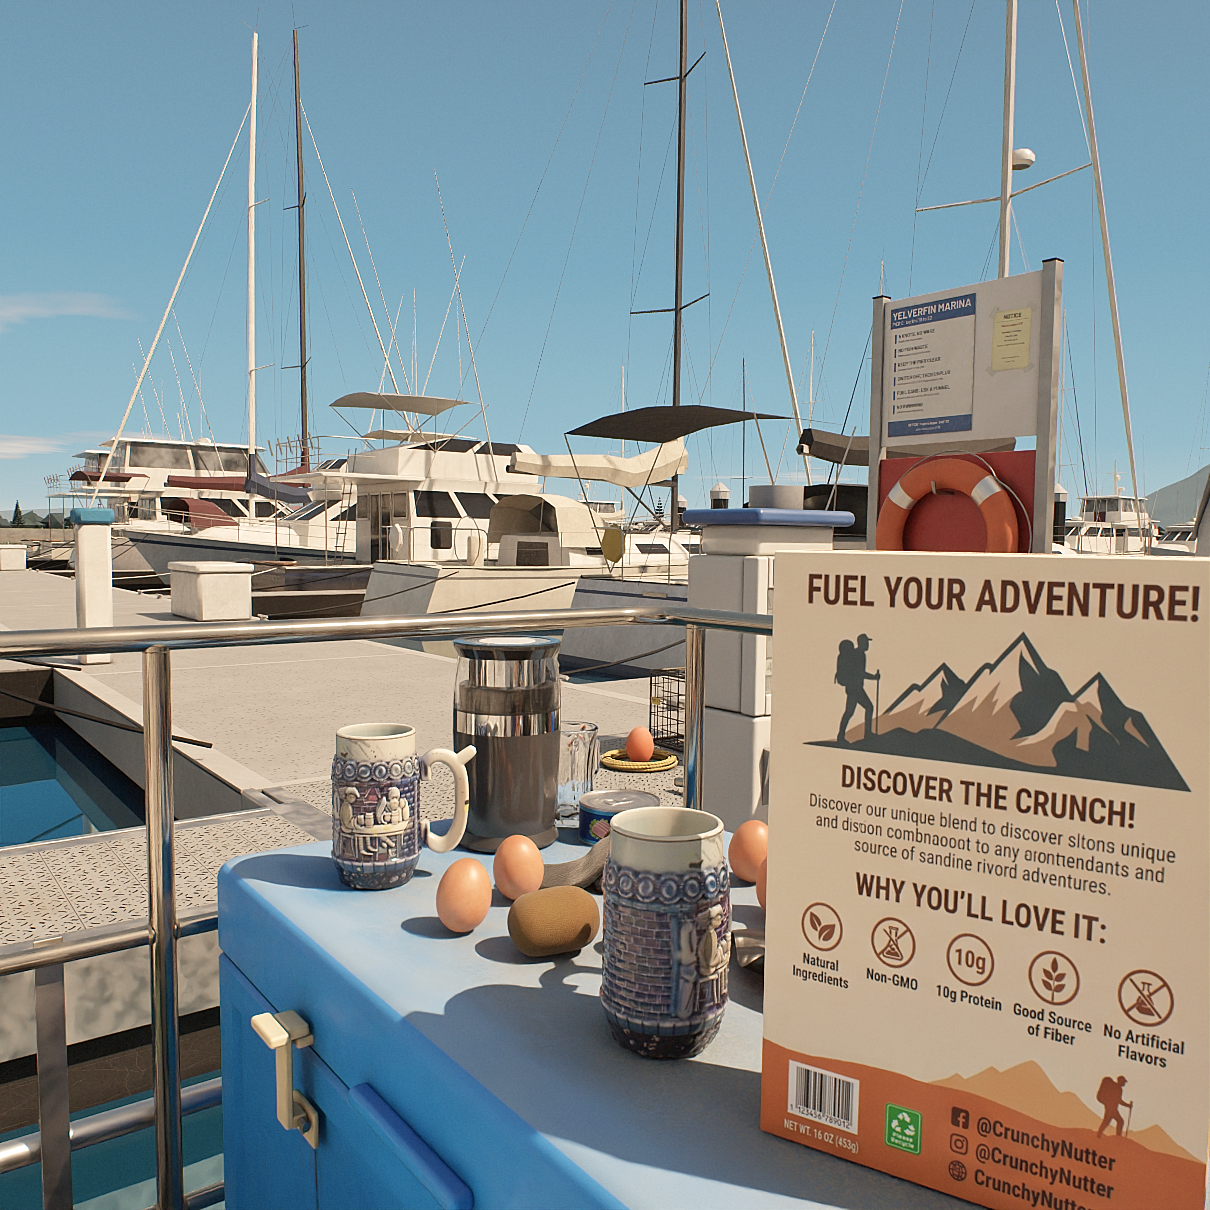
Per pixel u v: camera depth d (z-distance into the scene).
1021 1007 0.450
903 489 3.830
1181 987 0.415
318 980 0.753
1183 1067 0.416
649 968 0.586
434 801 3.377
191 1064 2.330
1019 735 0.445
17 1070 2.107
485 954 0.748
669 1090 0.565
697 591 1.991
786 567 0.500
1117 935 0.428
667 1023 0.584
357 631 1.074
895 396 3.954
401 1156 0.616
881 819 0.481
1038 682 0.440
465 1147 0.579
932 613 0.463
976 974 0.460
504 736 0.968
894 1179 0.487
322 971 0.747
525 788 0.979
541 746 0.984
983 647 0.451
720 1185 0.481
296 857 0.966
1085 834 0.432
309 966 0.767
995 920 0.455
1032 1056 0.449
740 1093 0.562
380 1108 0.655
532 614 1.213
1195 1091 0.414
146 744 0.957
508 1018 0.648
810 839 0.500
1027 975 0.448
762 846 0.890
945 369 3.772
